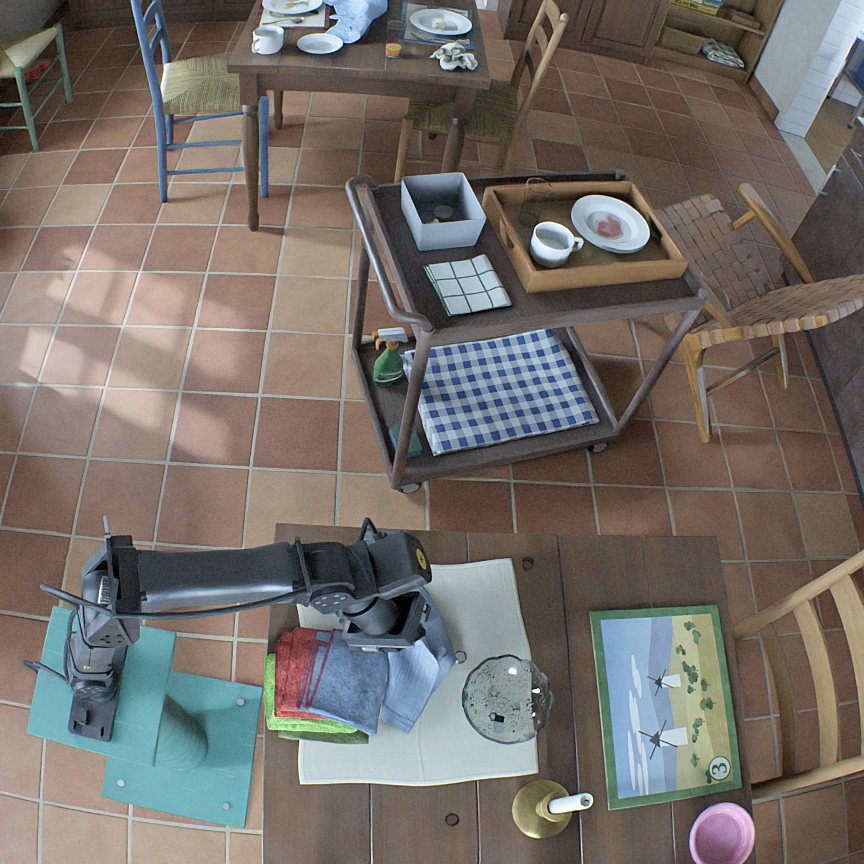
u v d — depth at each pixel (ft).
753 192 7.610
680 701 3.632
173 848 4.867
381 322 7.895
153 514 6.368
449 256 5.202
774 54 11.796
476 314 4.941
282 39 6.320
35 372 6.946
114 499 6.376
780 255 9.164
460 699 3.522
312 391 7.307
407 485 6.650
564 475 7.216
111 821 4.876
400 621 2.999
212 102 7.396
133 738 3.228
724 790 3.379
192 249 8.116
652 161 10.439
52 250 7.862
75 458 6.530
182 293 7.748
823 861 5.342
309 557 2.586
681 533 7.053
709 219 7.883
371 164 9.340
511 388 7.122
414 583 2.762
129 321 7.452
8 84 9.785
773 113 12.121
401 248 5.178
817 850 5.403
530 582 3.912
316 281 8.084
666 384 8.037
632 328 8.423
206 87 7.521
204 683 5.614
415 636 3.250
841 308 5.723
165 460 6.675
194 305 7.681
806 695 6.270
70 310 7.426
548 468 7.231
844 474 7.789
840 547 7.238
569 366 7.299
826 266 8.070
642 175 10.172
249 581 2.441
